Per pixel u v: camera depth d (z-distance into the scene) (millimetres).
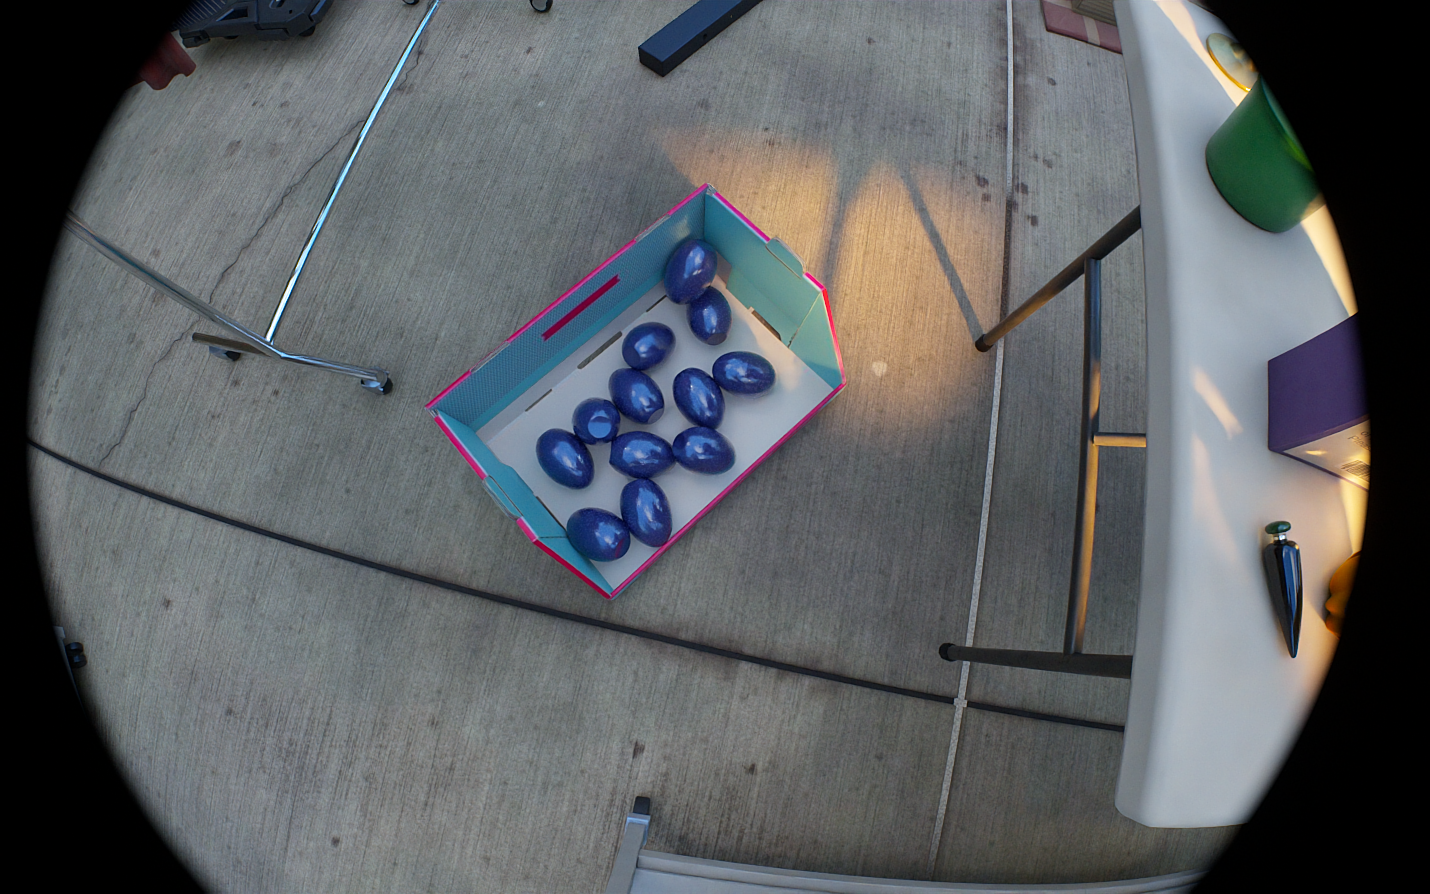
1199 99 426
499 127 1319
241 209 1285
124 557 1076
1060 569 1046
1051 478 1089
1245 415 355
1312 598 322
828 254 1217
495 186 1276
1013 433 1113
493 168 1288
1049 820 935
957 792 954
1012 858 921
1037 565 1049
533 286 1210
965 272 1202
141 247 1271
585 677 1015
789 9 1402
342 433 1136
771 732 987
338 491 1106
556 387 1149
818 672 1016
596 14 1409
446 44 1397
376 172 1296
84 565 1071
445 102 1344
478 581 1060
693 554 1066
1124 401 1126
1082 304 1181
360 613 1047
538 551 1072
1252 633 319
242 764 975
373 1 1456
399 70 1192
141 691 1006
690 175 1272
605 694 1008
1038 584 1040
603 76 1352
